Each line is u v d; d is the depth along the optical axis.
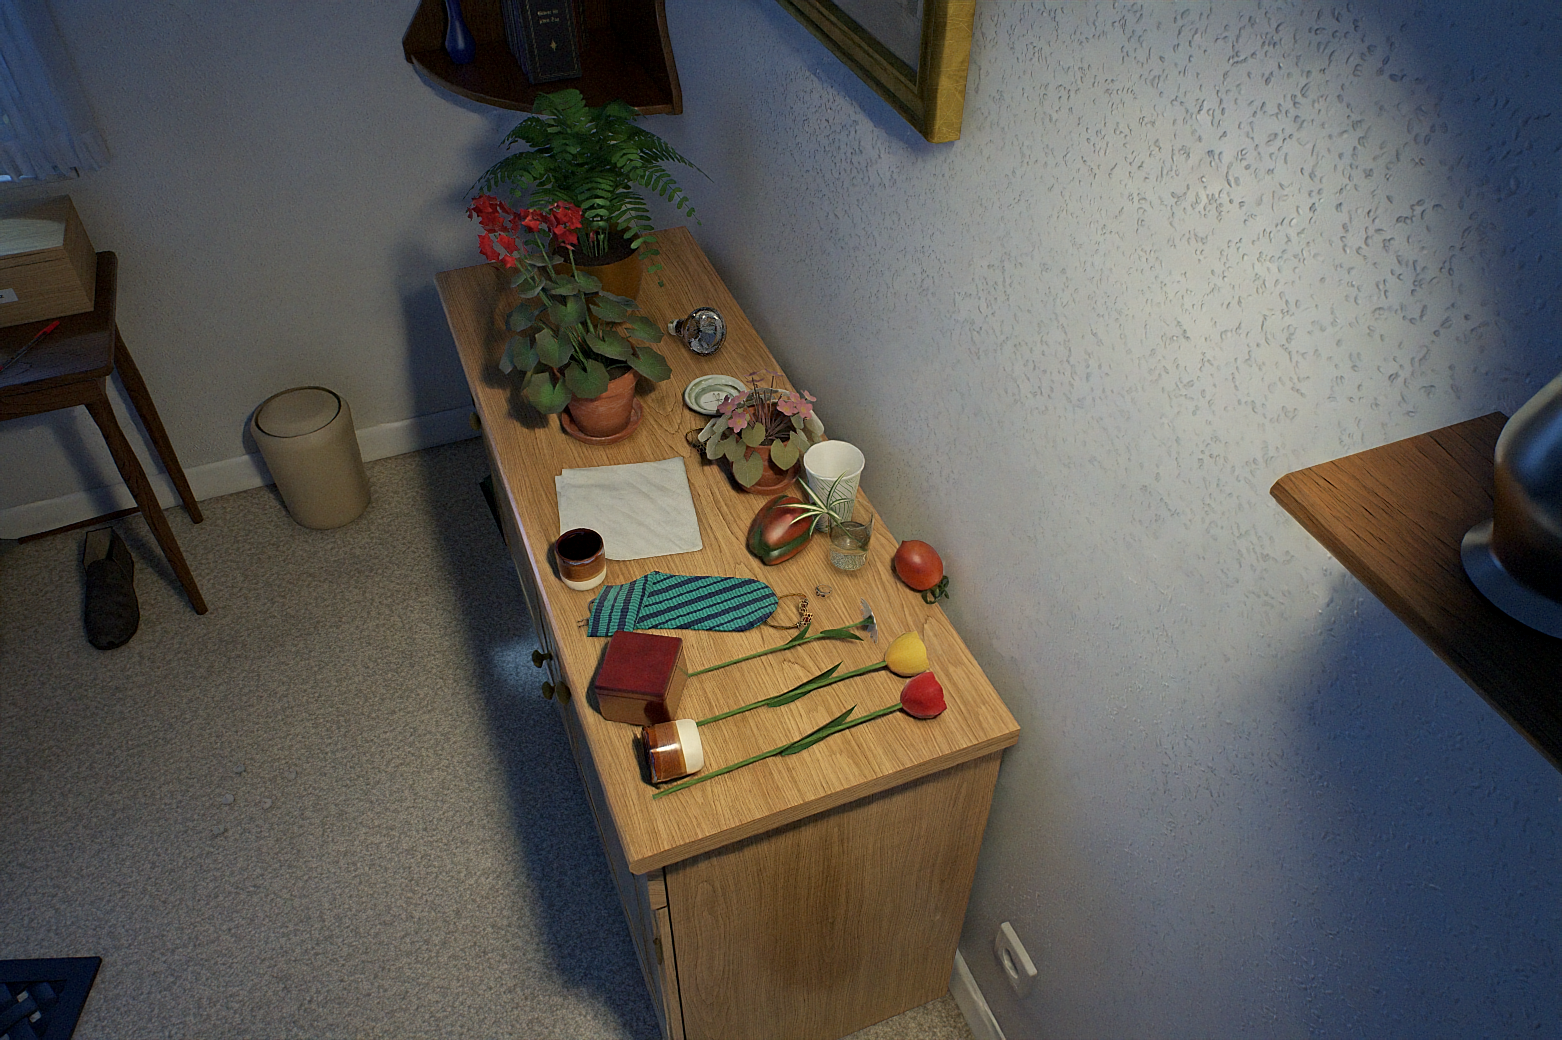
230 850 2.036
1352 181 0.724
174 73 2.119
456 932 1.927
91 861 2.019
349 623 2.423
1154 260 0.927
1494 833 0.748
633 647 1.324
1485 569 0.557
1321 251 0.762
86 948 1.903
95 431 2.508
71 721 2.237
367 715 2.250
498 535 2.618
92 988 1.855
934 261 1.293
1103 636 1.152
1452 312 0.679
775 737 1.321
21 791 2.121
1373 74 0.689
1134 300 0.965
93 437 2.516
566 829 2.069
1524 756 0.711
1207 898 1.093
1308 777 0.909
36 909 1.953
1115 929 1.289
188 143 2.204
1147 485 1.015
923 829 1.449
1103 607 1.138
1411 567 0.574
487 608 2.456
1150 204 0.914
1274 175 0.784
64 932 1.923
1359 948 0.904
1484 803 0.750
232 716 2.247
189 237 2.318
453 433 2.843
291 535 2.615
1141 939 1.237
